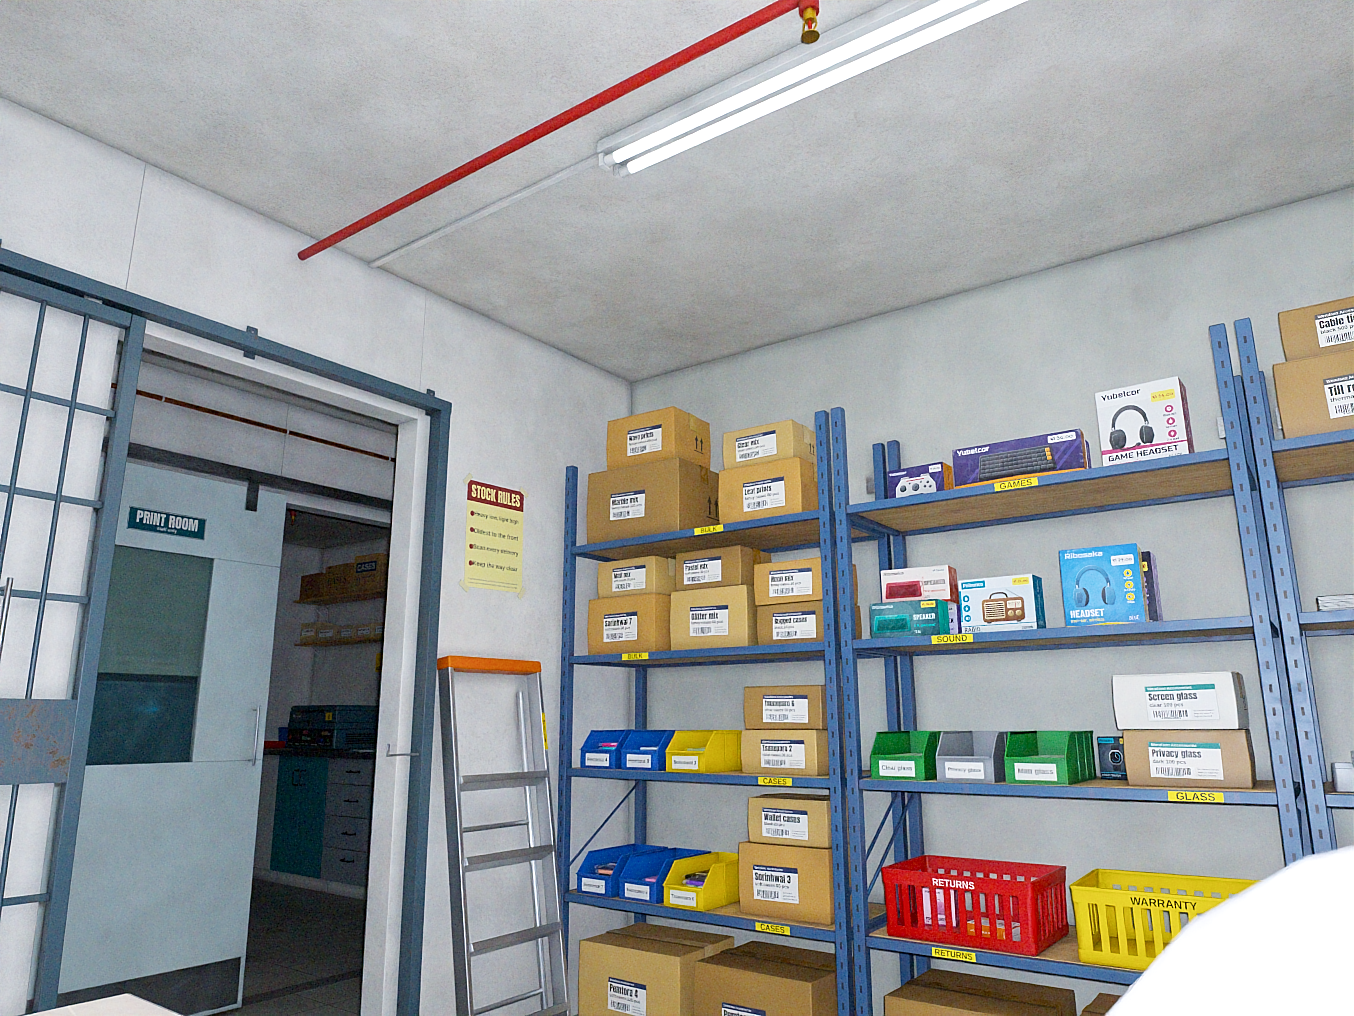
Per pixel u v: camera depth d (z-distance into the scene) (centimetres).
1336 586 227.8
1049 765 221.3
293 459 406.4
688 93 205.9
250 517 381.1
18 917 185.6
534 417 334.0
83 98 205.0
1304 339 210.2
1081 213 255.3
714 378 359.2
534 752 301.7
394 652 275.5
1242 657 237.2
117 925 318.5
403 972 254.7
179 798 342.0
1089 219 258.4
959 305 303.2
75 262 212.7
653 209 253.3
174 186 234.9
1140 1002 7.6
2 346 197.9
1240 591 240.2
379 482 442.4
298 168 232.9
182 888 338.1
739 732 297.0
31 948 186.6
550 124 204.3
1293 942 6.8
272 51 191.4
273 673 707.7
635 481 319.6
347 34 186.9
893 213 255.6
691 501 314.0
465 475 303.0
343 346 270.8
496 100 207.8
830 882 253.6
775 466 290.7
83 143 217.6
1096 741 254.4
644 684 349.5
